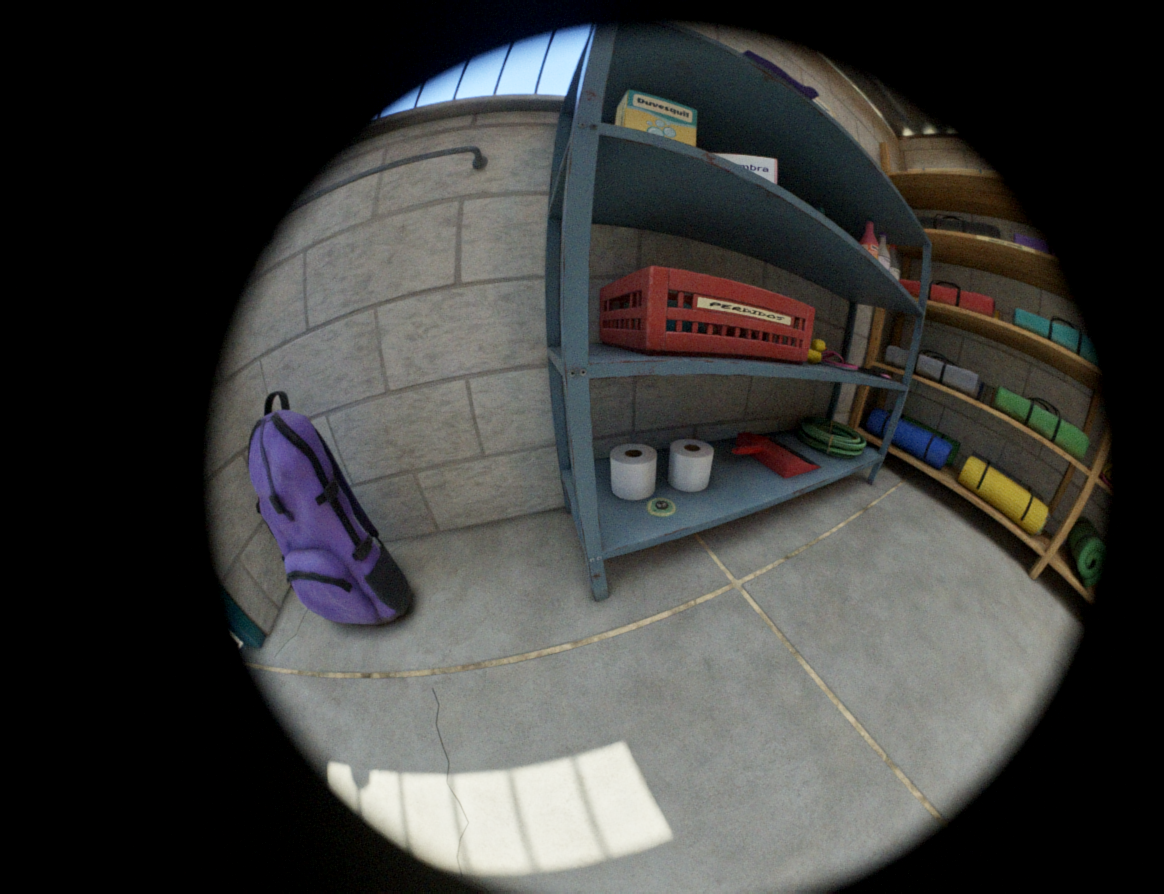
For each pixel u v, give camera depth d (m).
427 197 0.269
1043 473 0.503
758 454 0.854
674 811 0.209
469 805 0.153
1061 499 0.390
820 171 0.394
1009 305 0.481
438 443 0.578
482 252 0.413
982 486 0.715
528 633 0.474
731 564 0.682
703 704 0.377
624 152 0.205
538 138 0.292
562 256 0.249
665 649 0.477
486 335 0.519
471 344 0.511
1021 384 0.563
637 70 0.138
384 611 0.359
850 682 0.375
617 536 0.536
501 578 0.586
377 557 0.366
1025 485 0.575
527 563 0.639
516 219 0.403
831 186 0.449
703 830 0.177
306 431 0.212
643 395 0.784
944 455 0.898
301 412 0.315
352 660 0.277
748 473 0.784
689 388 0.838
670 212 0.415
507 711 0.325
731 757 0.287
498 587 0.561
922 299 0.633
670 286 0.344
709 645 0.485
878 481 1.112
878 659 0.404
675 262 0.613
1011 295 0.444
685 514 0.608
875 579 0.607
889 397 1.397
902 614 0.492
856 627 0.488
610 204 0.376
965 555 0.631
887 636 0.448
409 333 0.421
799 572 0.653
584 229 0.233
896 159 0.539
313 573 0.228
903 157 0.515
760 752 0.289
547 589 0.579
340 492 0.293
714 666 0.444
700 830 0.177
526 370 0.607
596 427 0.769
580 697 0.376
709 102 0.227
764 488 0.717
